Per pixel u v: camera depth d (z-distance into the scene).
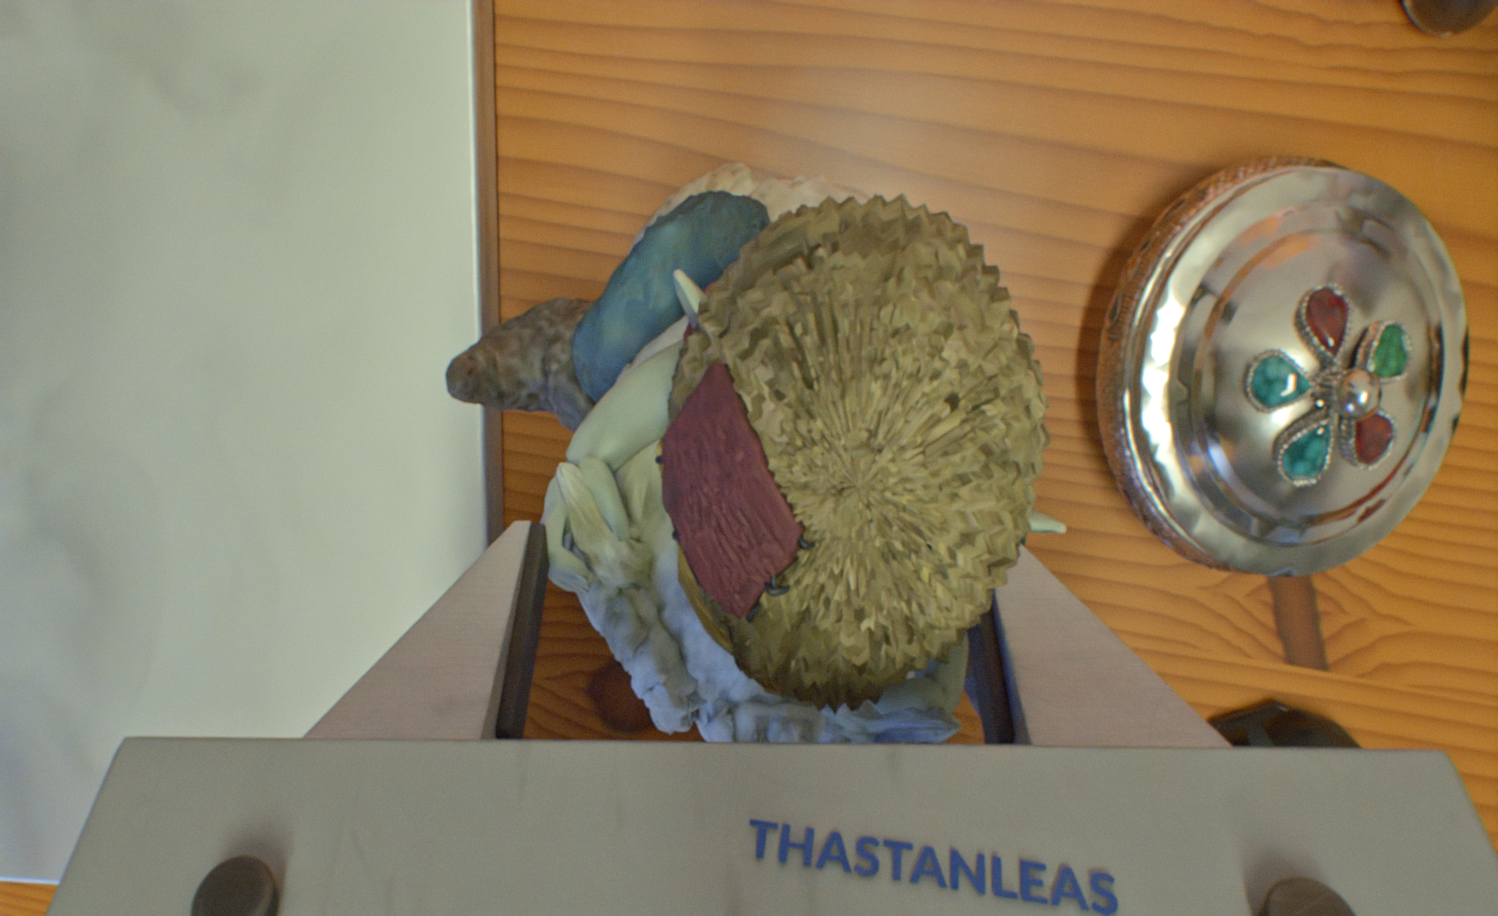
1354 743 0.251
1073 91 0.241
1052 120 0.243
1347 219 0.204
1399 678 0.255
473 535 0.255
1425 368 0.203
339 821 0.088
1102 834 0.082
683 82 0.250
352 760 0.091
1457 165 0.235
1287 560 0.219
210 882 0.083
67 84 0.246
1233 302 0.206
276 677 0.266
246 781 0.091
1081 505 0.256
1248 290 0.204
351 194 0.244
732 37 0.247
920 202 0.249
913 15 0.242
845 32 0.244
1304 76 0.236
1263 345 0.203
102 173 0.249
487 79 0.245
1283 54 0.235
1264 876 0.080
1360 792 0.083
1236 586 0.256
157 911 0.084
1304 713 0.254
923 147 0.246
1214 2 0.235
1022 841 0.083
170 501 0.261
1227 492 0.214
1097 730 0.118
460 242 0.243
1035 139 0.244
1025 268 0.249
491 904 0.082
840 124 0.248
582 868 0.084
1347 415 0.191
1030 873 0.081
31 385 0.260
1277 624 0.256
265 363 0.253
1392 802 0.082
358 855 0.086
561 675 0.278
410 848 0.086
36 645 0.272
